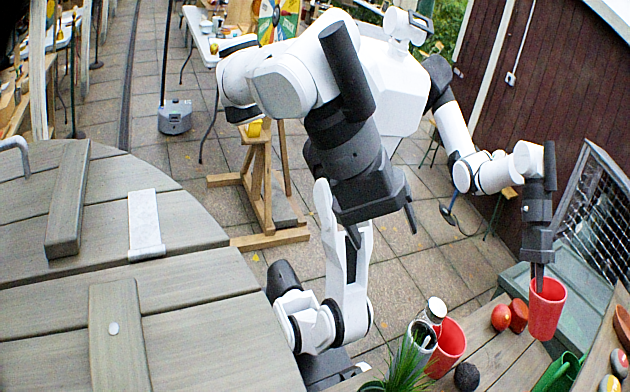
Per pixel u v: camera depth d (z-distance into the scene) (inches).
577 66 87.80
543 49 98.98
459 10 253.70
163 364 7.30
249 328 8.89
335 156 17.09
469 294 100.28
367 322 47.24
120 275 8.39
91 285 7.09
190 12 117.04
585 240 69.18
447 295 96.80
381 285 91.36
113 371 6.00
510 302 45.06
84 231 8.79
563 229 85.15
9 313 5.69
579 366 30.61
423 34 32.69
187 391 7.12
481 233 128.71
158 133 107.56
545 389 28.62
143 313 8.00
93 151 11.44
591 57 81.66
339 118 15.98
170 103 110.43
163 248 9.33
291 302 60.61
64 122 95.58
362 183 18.77
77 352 6.36
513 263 121.91
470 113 157.82
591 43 80.23
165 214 10.58
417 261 103.10
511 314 40.74
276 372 8.29
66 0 103.36
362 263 46.53
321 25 15.15
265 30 74.99
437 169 154.57
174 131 107.56
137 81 131.25
